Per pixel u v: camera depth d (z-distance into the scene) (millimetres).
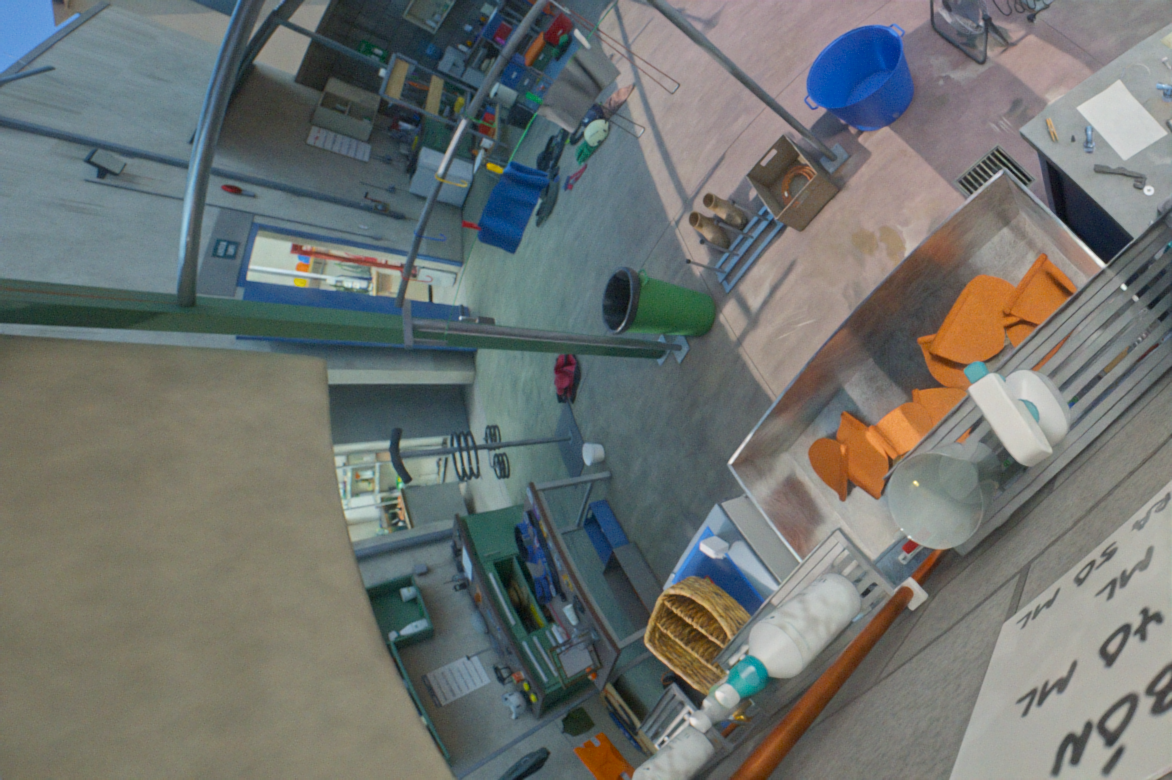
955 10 1782
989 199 1122
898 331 1342
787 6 1966
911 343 1341
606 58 560
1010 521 551
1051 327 582
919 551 1026
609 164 1936
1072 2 1959
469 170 1865
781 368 1896
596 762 1071
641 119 1946
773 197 1880
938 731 146
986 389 318
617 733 1527
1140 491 248
